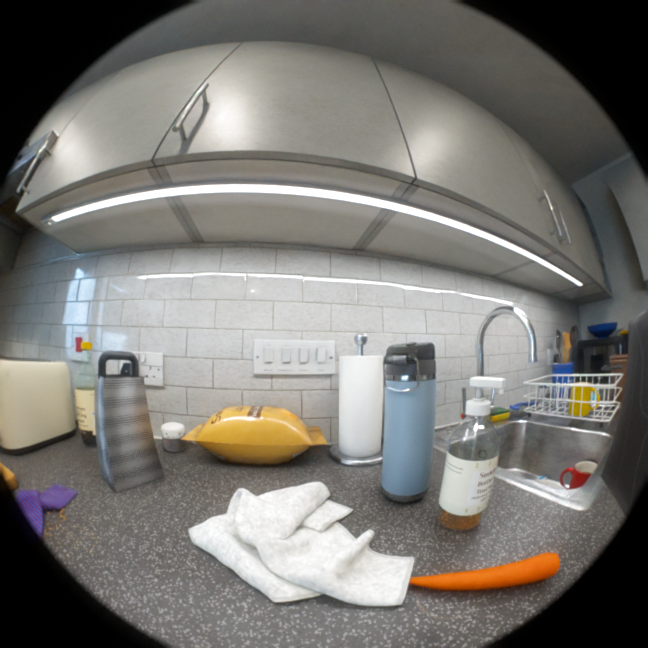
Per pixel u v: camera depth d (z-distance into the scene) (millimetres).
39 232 382
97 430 237
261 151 278
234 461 405
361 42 437
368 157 316
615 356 399
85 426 303
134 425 277
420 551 171
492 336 734
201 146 257
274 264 590
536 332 820
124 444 249
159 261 521
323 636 68
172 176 291
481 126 461
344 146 309
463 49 345
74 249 411
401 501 279
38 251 383
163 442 412
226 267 562
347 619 88
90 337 446
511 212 398
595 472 156
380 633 67
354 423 465
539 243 454
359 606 103
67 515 95
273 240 582
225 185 333
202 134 260
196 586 102
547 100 379
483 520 194
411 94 396
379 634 66
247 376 545
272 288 582
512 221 397
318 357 573
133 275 499
